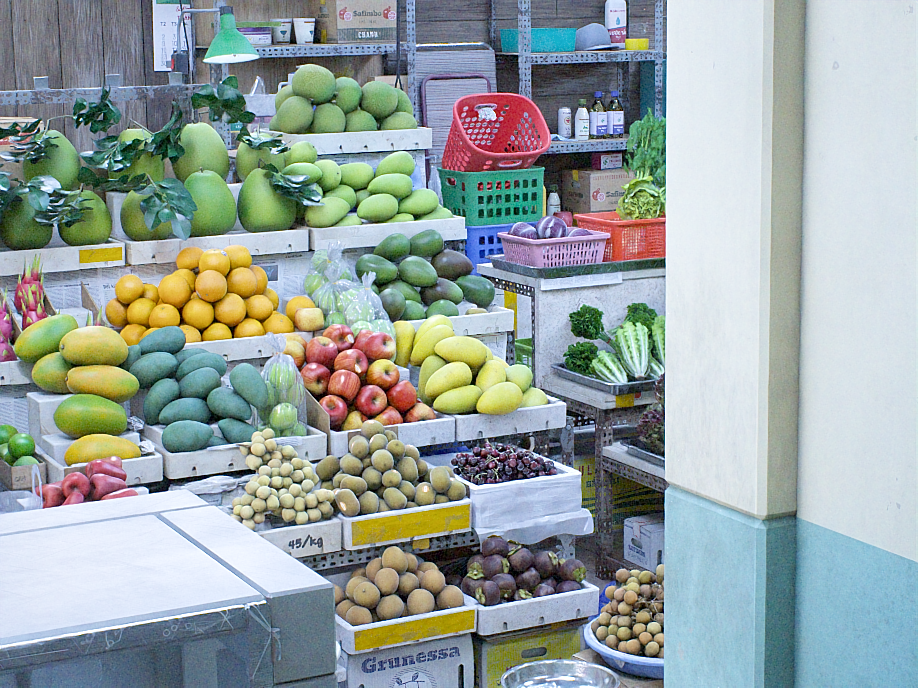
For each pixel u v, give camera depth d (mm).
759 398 2059
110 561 1595
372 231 5697
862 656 2019
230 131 7225
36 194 5088
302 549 4622
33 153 5329
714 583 2171
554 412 5237
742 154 2041
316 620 1522
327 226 5642
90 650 1422
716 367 2125
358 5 7430
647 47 8081
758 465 2073
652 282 6331
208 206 5467
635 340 5918
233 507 4609
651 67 8318
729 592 2145
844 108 1957
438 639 4651
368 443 4900
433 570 4678
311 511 4631
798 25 1997
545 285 6124
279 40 7461
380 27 7495
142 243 5363
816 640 2089
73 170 5413
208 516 1732
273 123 6069
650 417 5678
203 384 4903
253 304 5295
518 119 7642
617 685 4249
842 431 2012
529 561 4789
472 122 7610
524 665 4394
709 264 2117
